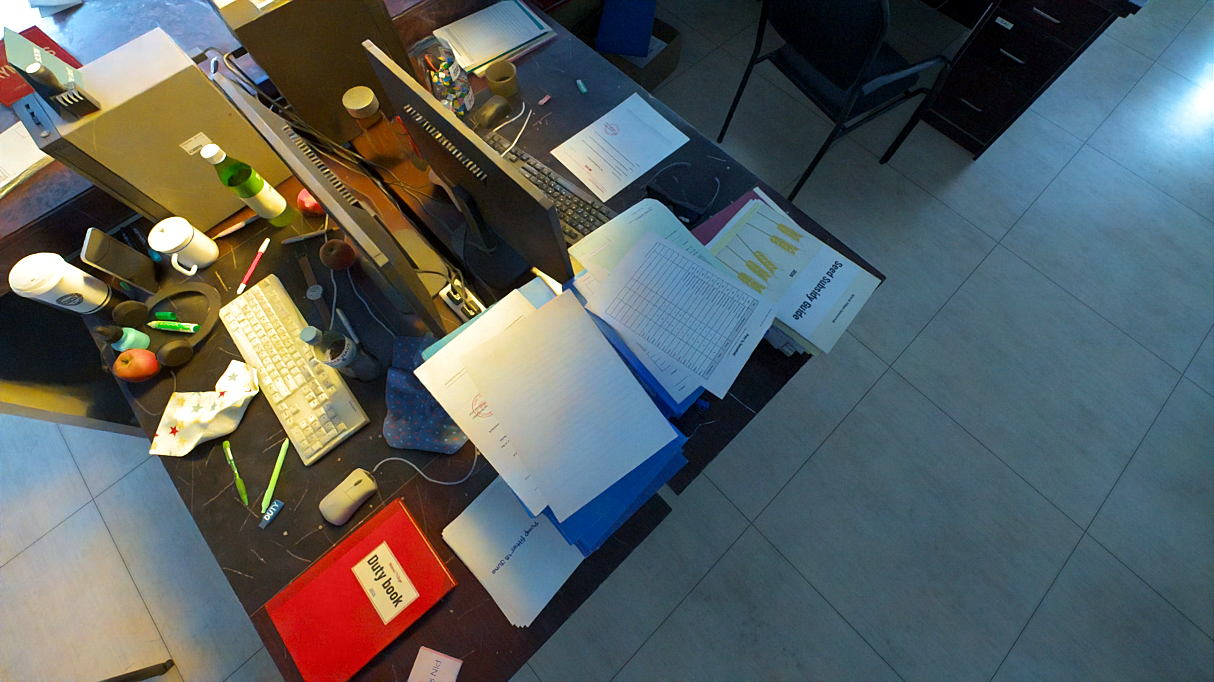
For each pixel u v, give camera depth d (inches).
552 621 32.55
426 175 46.51
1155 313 73.51
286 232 44.08
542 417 28.17
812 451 65.65
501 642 32.08
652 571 60.11
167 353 37.39
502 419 28.09
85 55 46.70
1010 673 56.04
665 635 57.52
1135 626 57.79
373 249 25.91
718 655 56.76
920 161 84.37
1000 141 86.17
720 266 35.41
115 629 57.44
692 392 32.00
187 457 36.51
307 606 32.12
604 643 57.20
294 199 45.45
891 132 86.82
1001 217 80.03
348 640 31.40
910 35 96.39
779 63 71.85
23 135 41.90
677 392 31.89
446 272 41.97
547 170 45.72
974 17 95.28
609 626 57.86
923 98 89.98
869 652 56.87
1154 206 81.02
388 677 31.31
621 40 81.84
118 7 49.34
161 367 39.20
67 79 32.80
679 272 35.05
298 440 36.20
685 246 36.01
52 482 63.78
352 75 43.38
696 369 32.27
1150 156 85.09
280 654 31.75
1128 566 60.29
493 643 32.06
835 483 64.09
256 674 55.85
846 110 61.38
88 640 56.98
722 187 46.05
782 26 62.70
